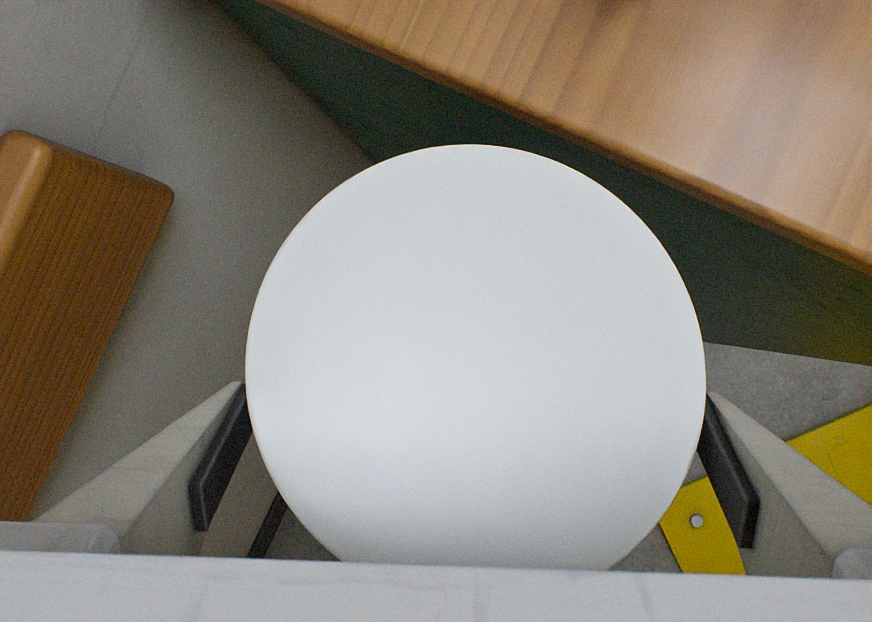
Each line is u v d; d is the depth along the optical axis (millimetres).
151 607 71
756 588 73
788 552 110
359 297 138
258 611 71
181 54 405
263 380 134
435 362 138
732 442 134
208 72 439
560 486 136
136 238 400
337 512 131
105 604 71
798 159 273
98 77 352
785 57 274
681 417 141
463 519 133
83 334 394
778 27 275
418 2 289
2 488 388
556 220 145
